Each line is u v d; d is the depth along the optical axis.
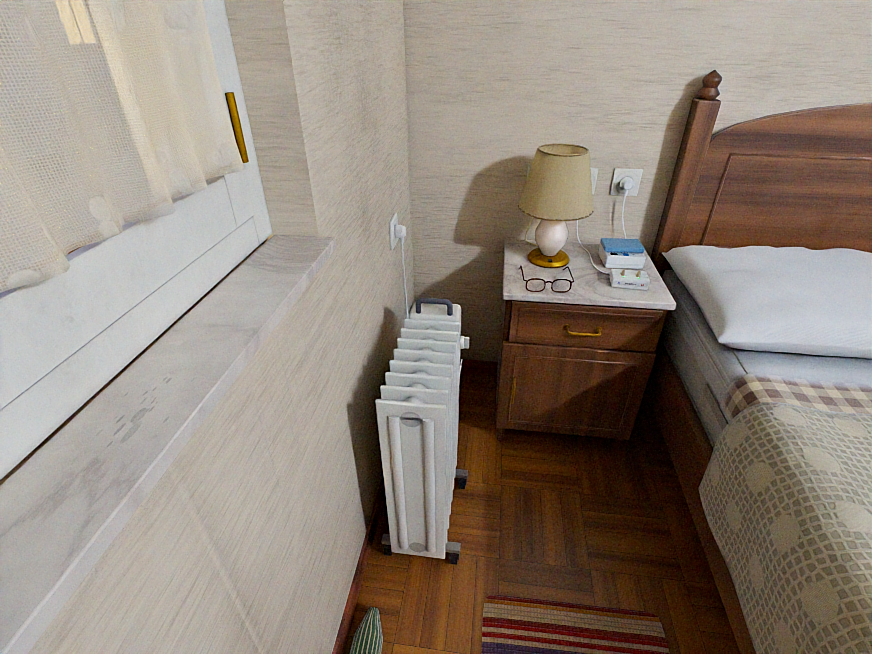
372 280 1.133
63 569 0.303
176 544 0.458
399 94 1.281
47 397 0.396
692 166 1.311
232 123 0.629
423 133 1.423
